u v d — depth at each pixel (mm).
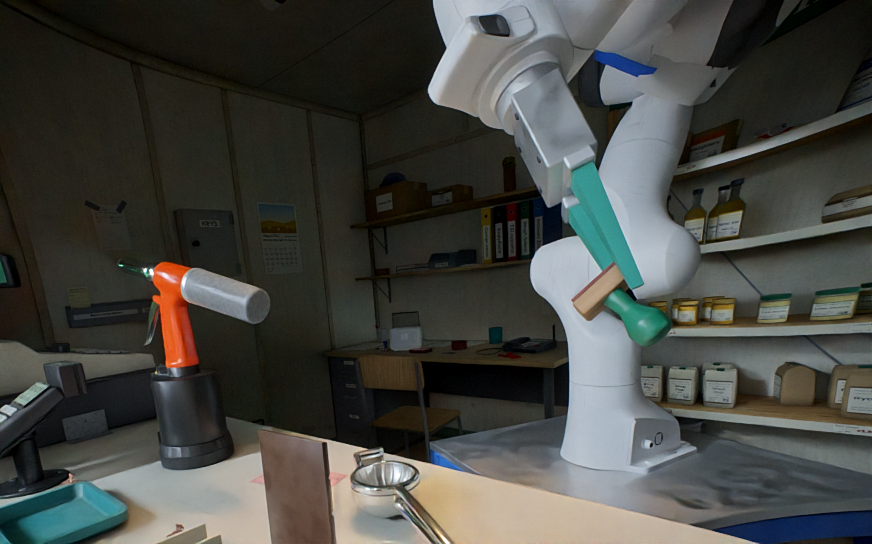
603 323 802
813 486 723
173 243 2575
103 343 2364
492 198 2654
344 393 3315
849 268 2070
